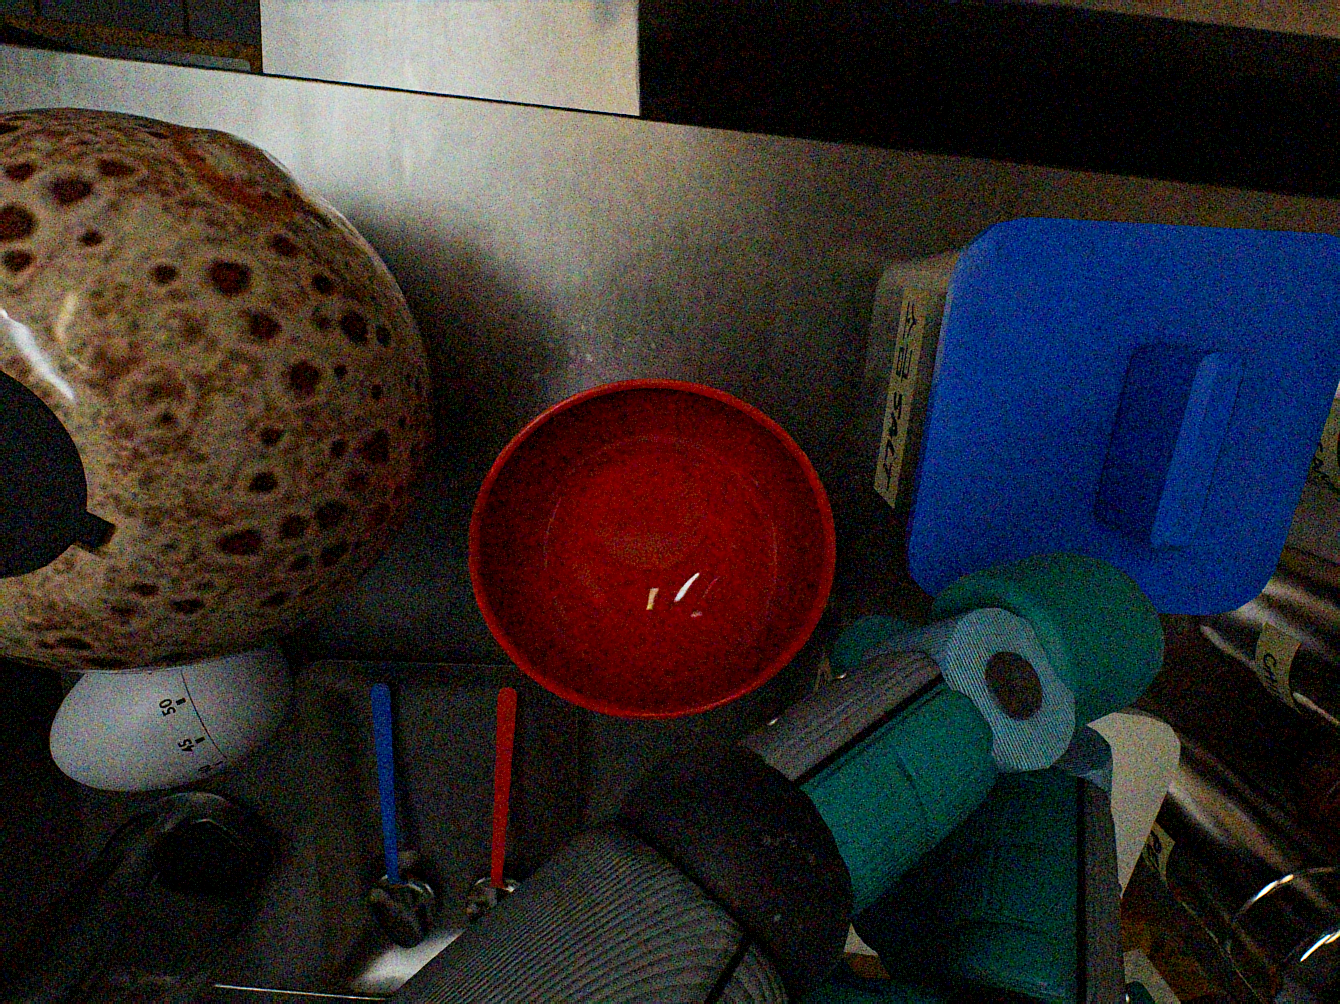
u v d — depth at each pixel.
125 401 0.131
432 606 0.286
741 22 0.202
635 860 0.057
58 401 0.129
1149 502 0.160
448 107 0.233
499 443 0.266
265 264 0.149
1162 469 0.156
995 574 0.085
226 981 0.345
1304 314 0.166
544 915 0.054
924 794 0.066
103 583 0.140
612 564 0.271
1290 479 0.177
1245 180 0.333
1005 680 0.074
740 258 0.247
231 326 0.141
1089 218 0.242
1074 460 0.176
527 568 0.253
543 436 0.229
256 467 0.146
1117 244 0.162
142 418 0.132
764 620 0.250
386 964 0.328
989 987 0.062
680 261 0.247
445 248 0.246
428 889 0.316
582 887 0.055
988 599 0.083
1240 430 0.174
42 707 0.607
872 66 0.228
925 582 0.188
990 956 0.063
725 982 0.050
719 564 0.268
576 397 0.209
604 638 0.262
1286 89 0.207
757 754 0.066
